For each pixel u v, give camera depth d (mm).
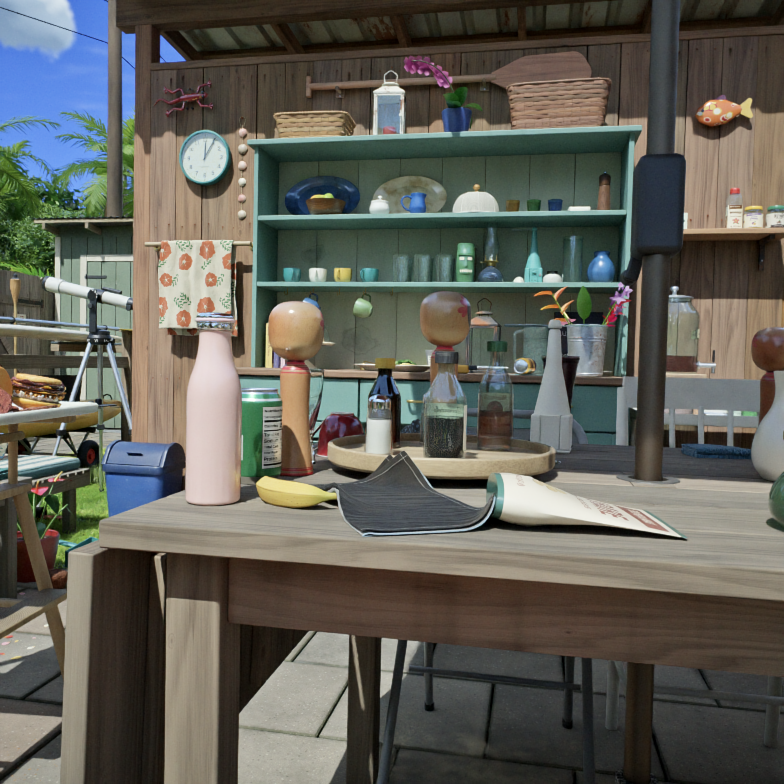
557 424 1329
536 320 3238
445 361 966
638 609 671
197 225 3551
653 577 612
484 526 721
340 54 3378
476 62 3266
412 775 1587
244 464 920
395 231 3346
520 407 2833
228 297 3431
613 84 3158
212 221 3534
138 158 3601
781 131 3037
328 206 3173
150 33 3565
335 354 3421
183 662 741
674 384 1771
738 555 632
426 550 648
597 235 3176
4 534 2608
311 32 4116
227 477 792
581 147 3093
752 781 1595
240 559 744
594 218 2998
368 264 3375
